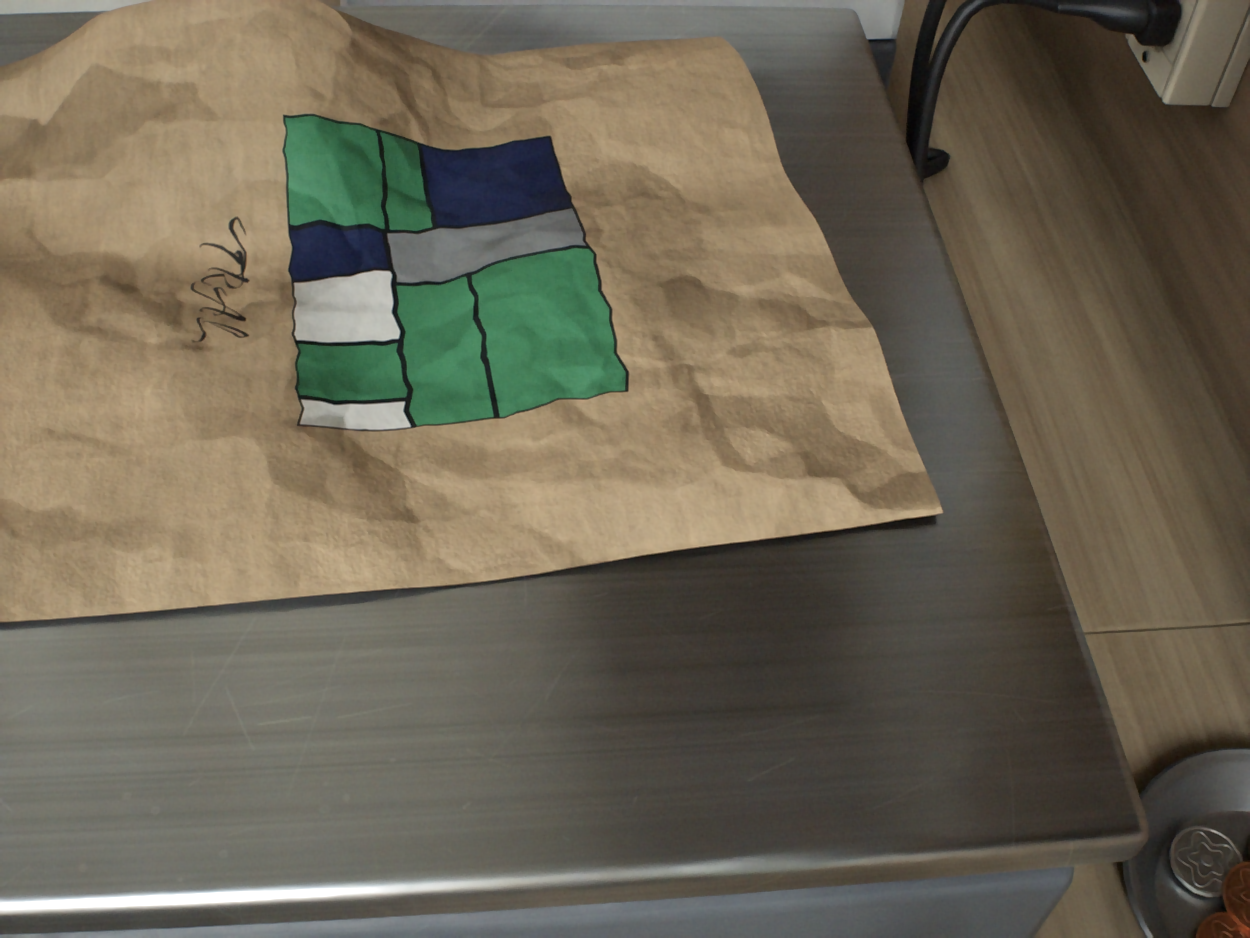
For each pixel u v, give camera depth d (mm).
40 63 436
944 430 385
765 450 370
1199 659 478
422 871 296
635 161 443
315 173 409
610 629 337
